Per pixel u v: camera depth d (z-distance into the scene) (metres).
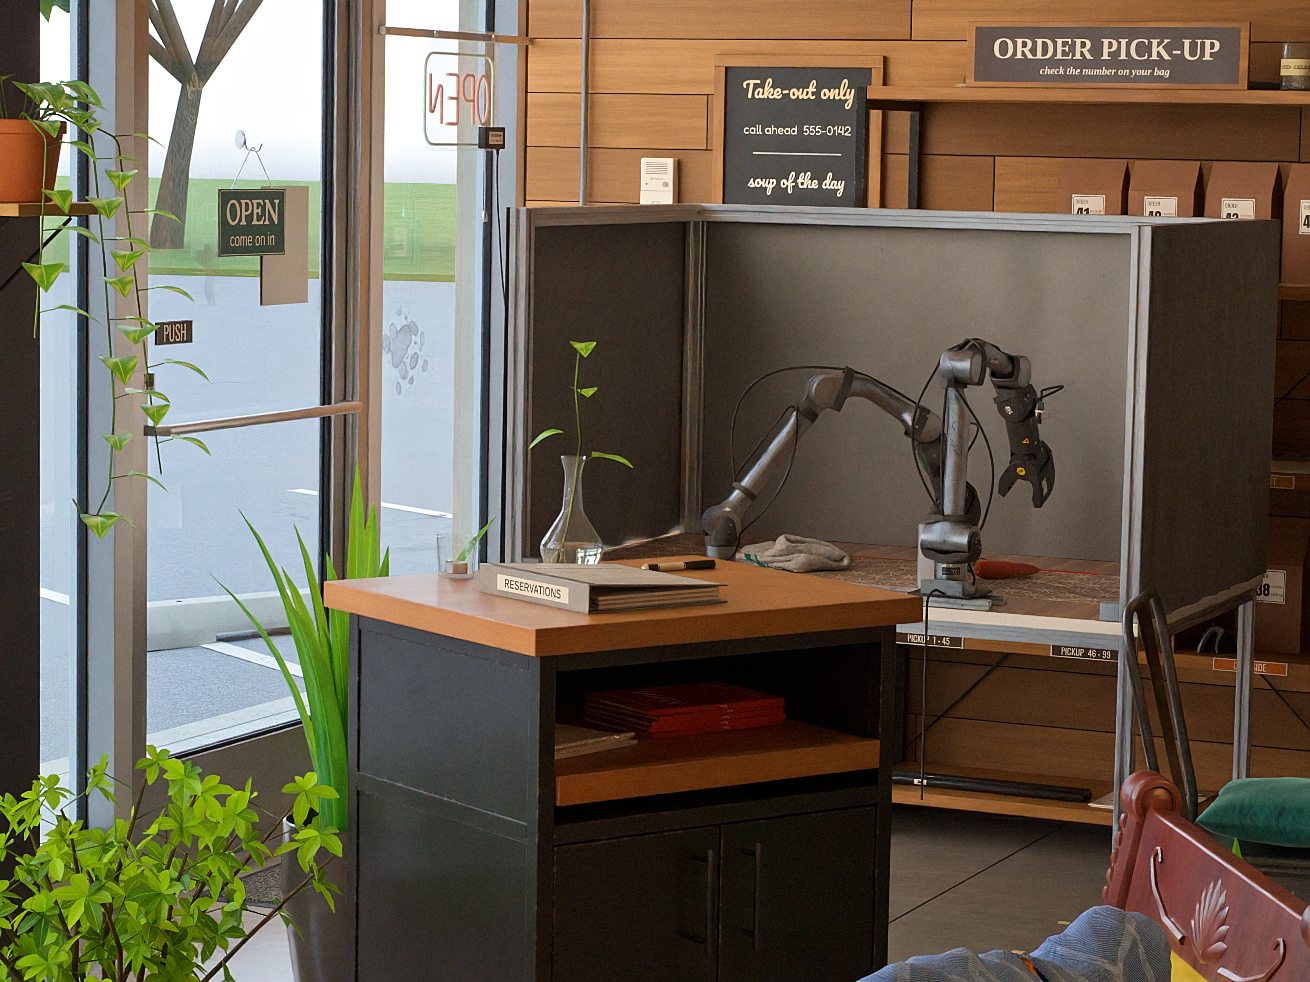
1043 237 7.637
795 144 8.394
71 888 4.925
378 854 5.454
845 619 5.347
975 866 7.767
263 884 7.408
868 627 5.415
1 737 6.605
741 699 5.533
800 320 7.903
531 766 5.078
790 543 7.334
